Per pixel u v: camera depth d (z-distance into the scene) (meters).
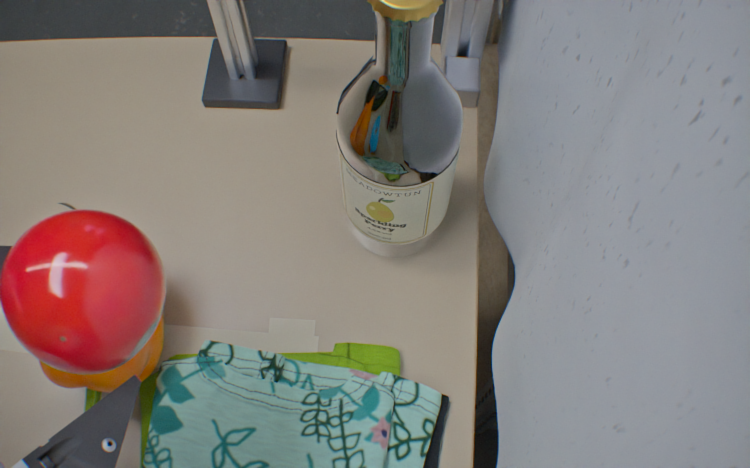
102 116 0.577
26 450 0.484
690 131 0.178
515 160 0.453
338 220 0.542
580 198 0.289
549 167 0.406
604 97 0.305
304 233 0.539
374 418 0.462
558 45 0.340
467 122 0.569
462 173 0.553
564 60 0.340
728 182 0.159
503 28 0.562
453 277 0.525
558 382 0.325
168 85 0.586
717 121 0.163
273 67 0.575
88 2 1.754
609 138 0.252
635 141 0.219
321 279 0.526
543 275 0.351
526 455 0.380
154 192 0.552
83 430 0.283
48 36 1.721
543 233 0.425
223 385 0.483
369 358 0.500
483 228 1.412
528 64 0.389
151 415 0.470
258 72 0.574
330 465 0.455
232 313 0.519
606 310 0.256
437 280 0.525
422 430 0.471
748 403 0.136
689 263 0.183
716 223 0.166
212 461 0.455
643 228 0.217
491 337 1.338
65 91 0.587
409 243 0.535
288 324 0.515
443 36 0.569
